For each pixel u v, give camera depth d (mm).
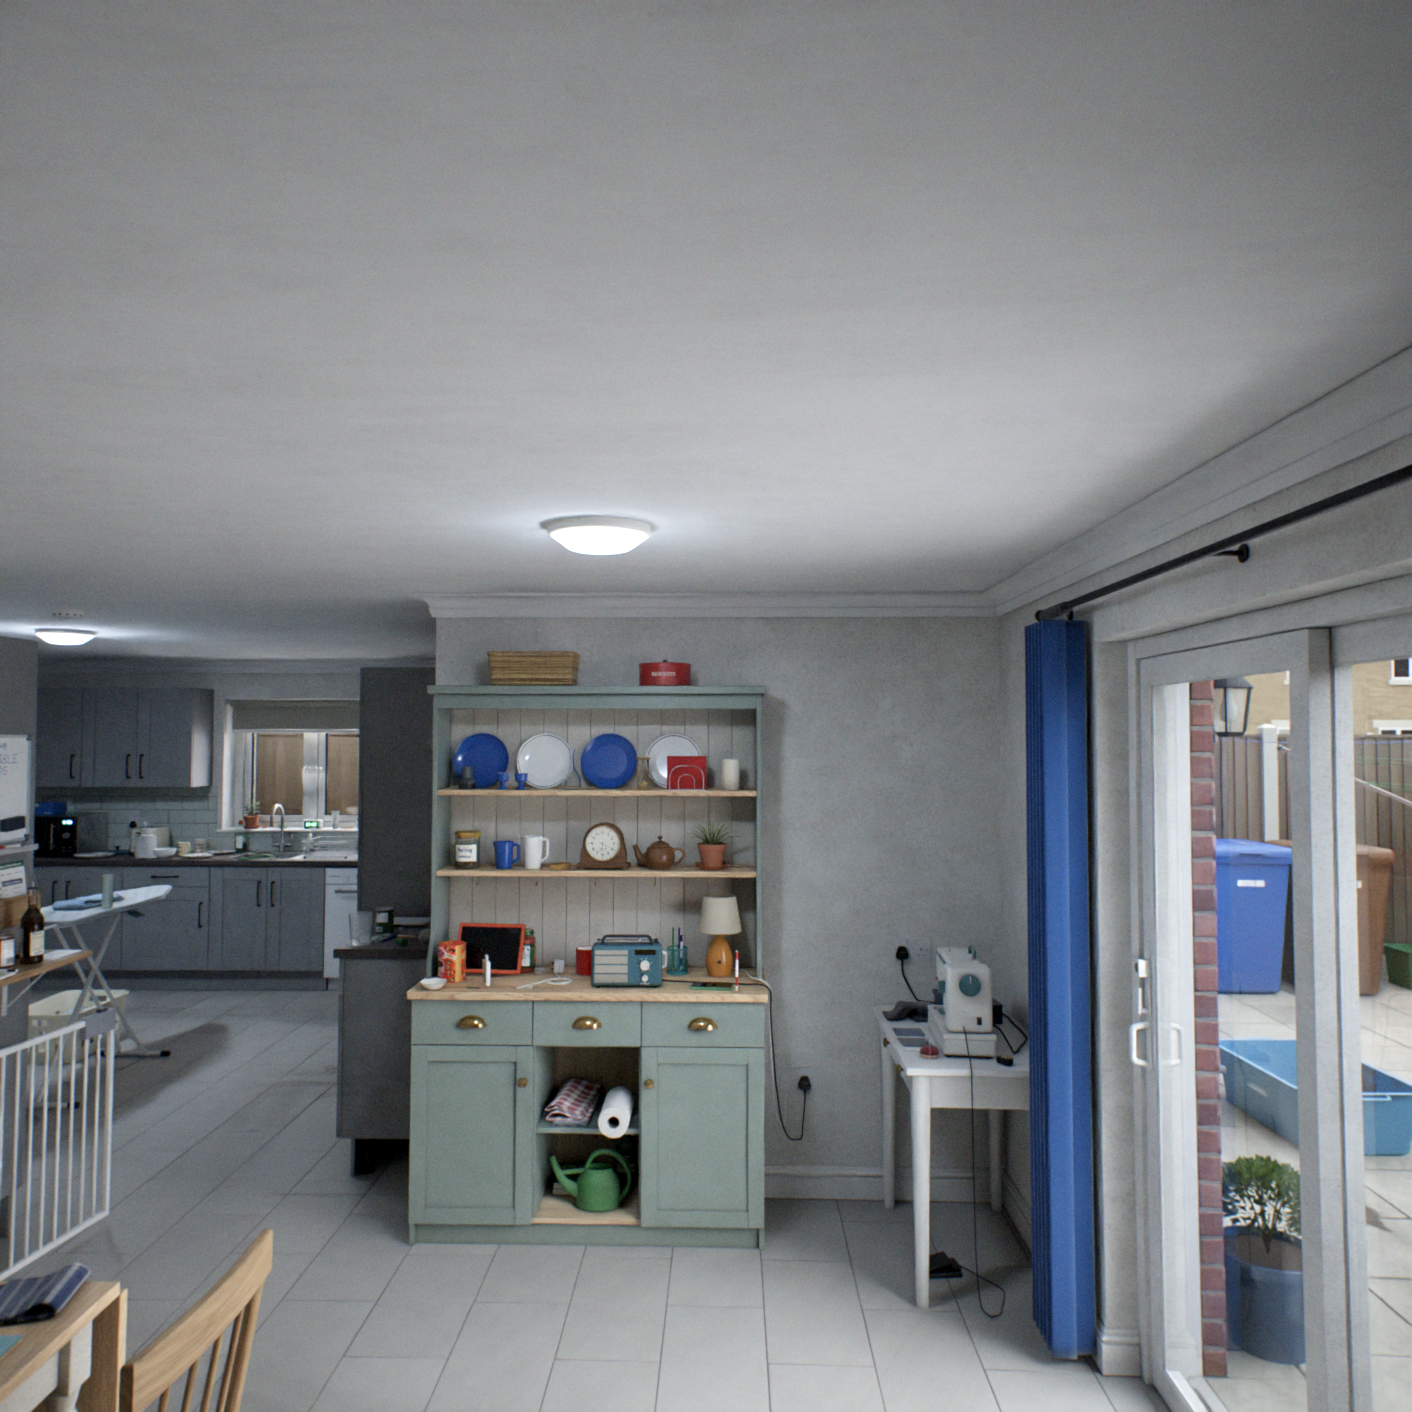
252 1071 5765
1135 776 3066
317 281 1341
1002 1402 2929
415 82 935
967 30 866
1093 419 1913
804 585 4002
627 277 1323
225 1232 3913
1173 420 1921
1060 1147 3089
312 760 8342
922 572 3683
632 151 1041
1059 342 1541
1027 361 1618
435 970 4044
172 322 1478
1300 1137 2223
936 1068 3389
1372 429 1765
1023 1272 3626
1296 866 2230
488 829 4240
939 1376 3042
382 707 5184
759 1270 3626
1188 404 1829
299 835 8128
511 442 2064
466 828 4243
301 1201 4165
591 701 4048
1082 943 3129
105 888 5516
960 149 1038
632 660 4278
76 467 2279
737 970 3778
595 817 4228
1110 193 1123
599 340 1532
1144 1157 3028
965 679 4233
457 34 872
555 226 1193
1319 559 1956
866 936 4215
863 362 1620
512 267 1297
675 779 4070
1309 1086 2187
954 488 2439
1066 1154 3087
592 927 4215
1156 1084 2959
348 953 4410
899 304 1404
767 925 4229
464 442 2065
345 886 7513
